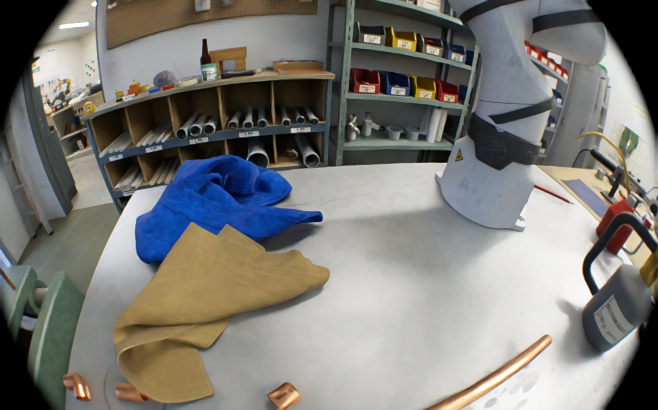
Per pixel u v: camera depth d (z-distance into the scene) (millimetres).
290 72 1105
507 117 236
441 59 1162
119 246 249
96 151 988
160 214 238
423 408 143
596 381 107
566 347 158
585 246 288
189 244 235
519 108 221
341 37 1313
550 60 1263
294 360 176
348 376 167
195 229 245
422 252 276
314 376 166
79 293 211
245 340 186
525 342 176
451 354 178
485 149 278
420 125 1871
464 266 260
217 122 1244
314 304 220
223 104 1192
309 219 301
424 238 295
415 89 1297
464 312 212
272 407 143
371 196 359
